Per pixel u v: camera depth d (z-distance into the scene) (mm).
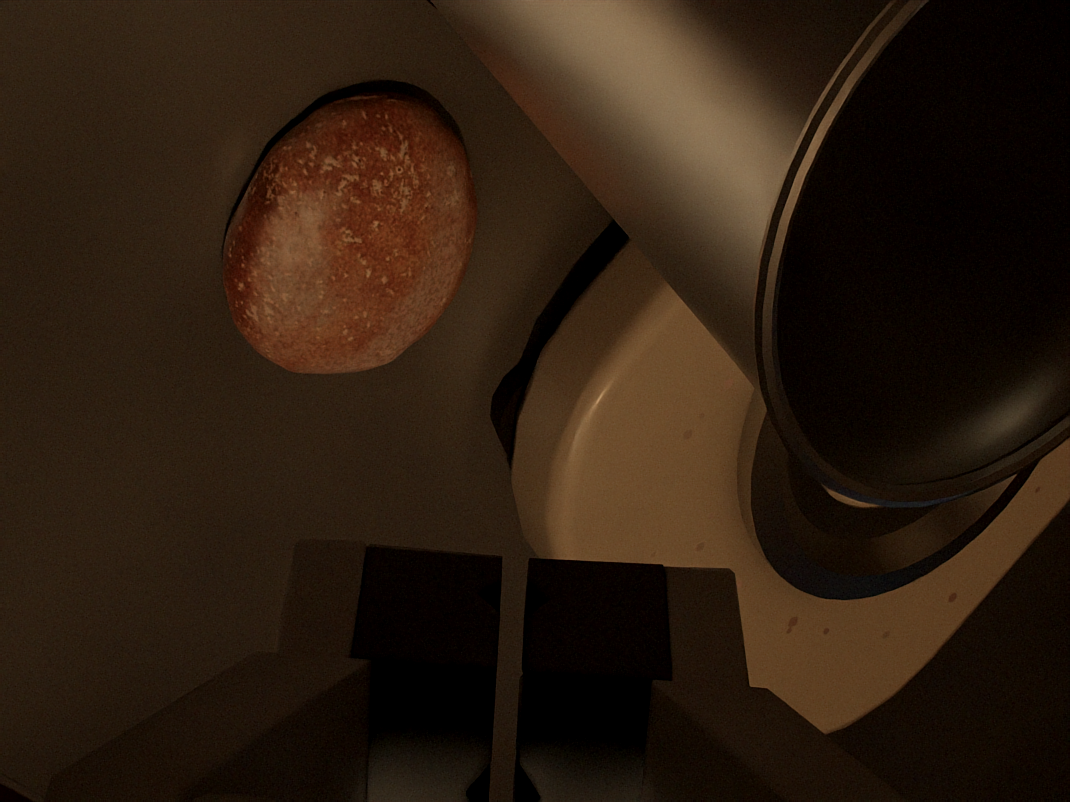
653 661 153
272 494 542
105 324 496
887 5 327
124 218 485
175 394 514
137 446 515
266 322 500
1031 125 414
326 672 148
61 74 462
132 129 476
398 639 153
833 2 336
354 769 152
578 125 390
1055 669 746
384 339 513
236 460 532
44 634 527
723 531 577
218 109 485
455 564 162
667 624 159
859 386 400
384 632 154
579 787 154
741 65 346
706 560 579
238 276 496
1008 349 403
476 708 152
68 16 457
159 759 137
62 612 527
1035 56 412
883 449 386
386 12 495
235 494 536
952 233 420
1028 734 756
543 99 402
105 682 543
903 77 436
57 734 543
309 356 508
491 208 535
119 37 465
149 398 511
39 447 502
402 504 565
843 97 327
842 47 331
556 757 154
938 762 737
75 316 491
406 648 152
